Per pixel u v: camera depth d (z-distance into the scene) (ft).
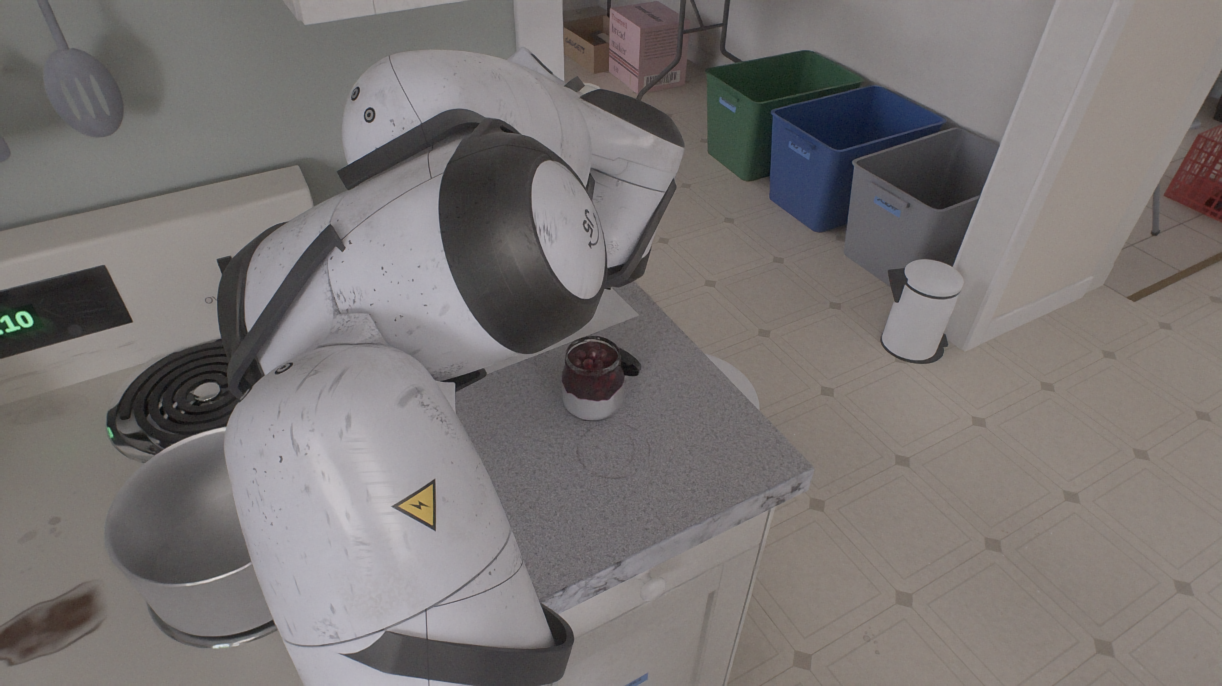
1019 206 6.791
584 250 1.135
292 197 3.157
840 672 5.306
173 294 3.125
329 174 3.423
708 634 3.681
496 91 1.407
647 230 2.367
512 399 3.085
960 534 6.183
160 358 3.224
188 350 3.242
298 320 1.174
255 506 0.976
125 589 2.421
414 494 0.990
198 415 2.959
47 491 2.705
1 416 2.973
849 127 10.222
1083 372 7.667
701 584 3.278
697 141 11.374
